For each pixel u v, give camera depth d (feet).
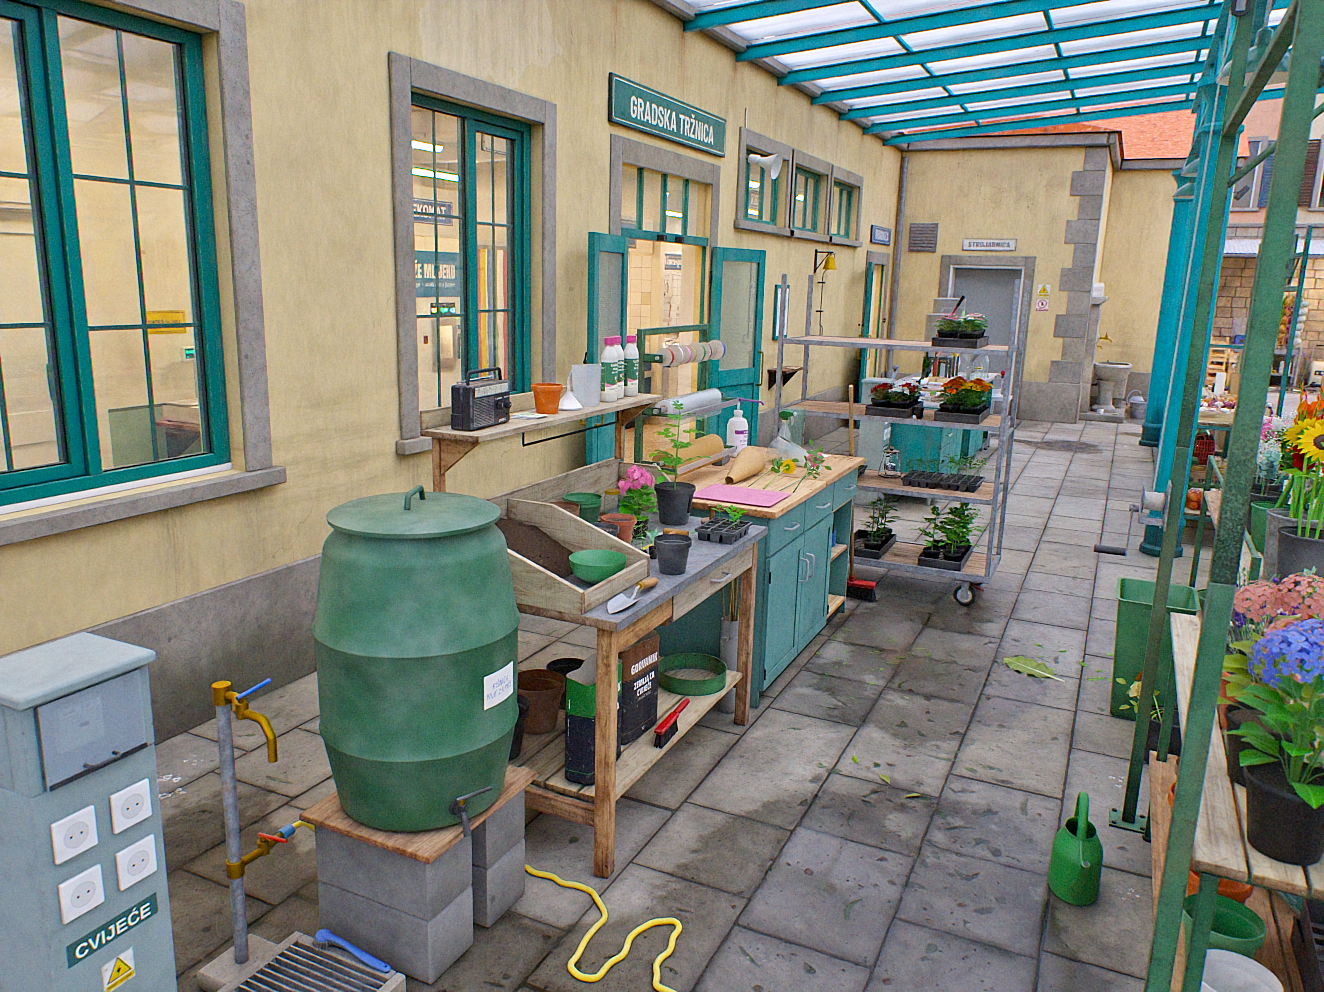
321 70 13.761
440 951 8.496
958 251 45.533
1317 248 62.854
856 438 38.776
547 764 10.706
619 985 8.512
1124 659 13.913
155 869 6.803
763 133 29.471
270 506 13.865
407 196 15.543
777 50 26.371
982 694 14.794
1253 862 6.006
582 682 10.611
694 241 25.955
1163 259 50.716
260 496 13.680
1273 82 14.700
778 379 19.449
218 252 12.841
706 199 26.577
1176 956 7.601
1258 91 7.468
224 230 12.722
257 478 13.345
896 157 45.007
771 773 12.246
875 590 19.657
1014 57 29.994
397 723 7.973
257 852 8.447
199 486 12.512
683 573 10.867
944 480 19.145
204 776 11.792
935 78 31.313
